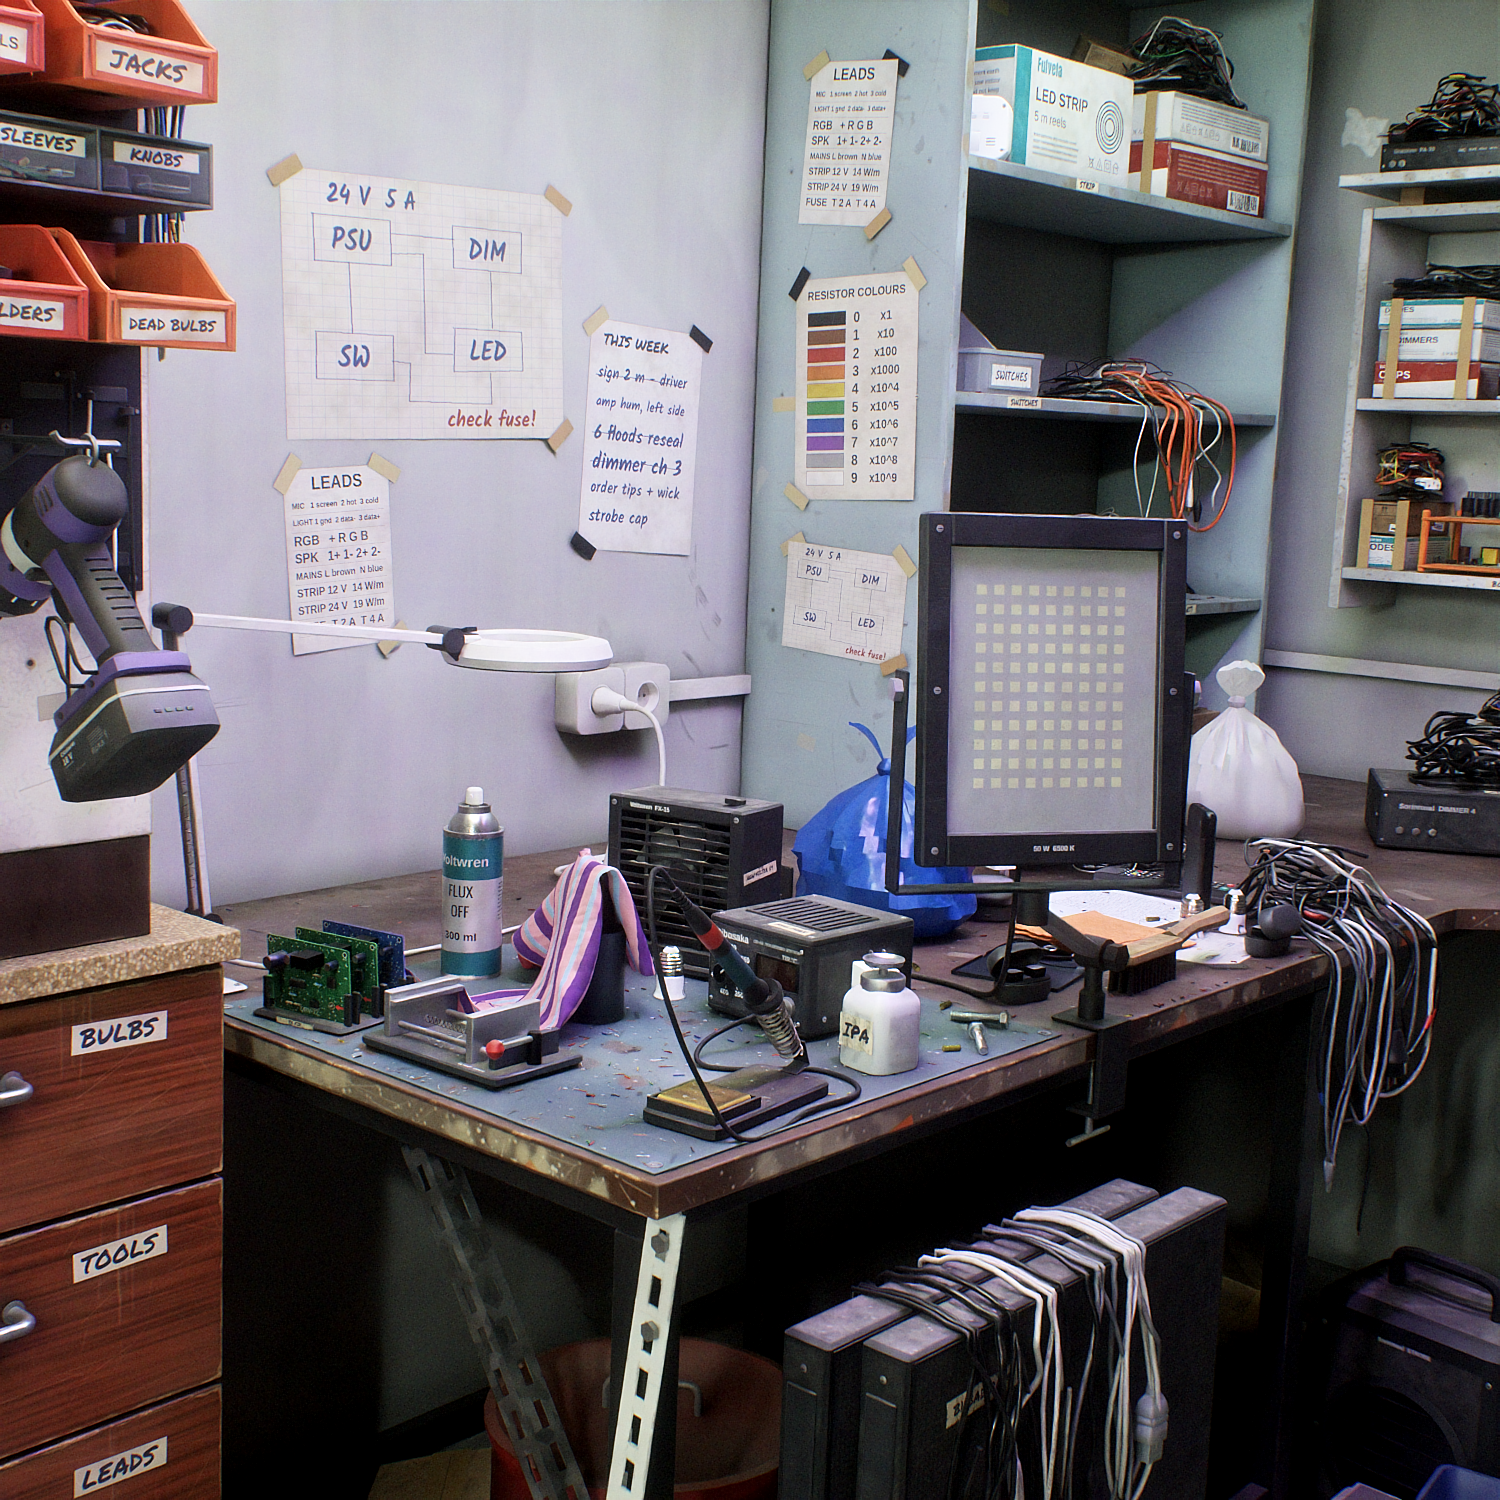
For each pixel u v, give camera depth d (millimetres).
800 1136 1604
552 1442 1745
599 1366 2038
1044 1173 3586
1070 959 2189
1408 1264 2708
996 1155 3585
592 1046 1808
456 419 2456
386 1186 2536
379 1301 2553
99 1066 1633
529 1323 2760
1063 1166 3762
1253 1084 3730
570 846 2697
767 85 2787
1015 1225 1828
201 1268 1734
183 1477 1749
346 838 2417
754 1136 1591
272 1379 2443
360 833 2432
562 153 2528
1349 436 3264
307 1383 2485
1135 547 1829
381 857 2460
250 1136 2371
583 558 2645
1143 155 3035
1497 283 3300
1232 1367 3117
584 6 2523
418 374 2404
